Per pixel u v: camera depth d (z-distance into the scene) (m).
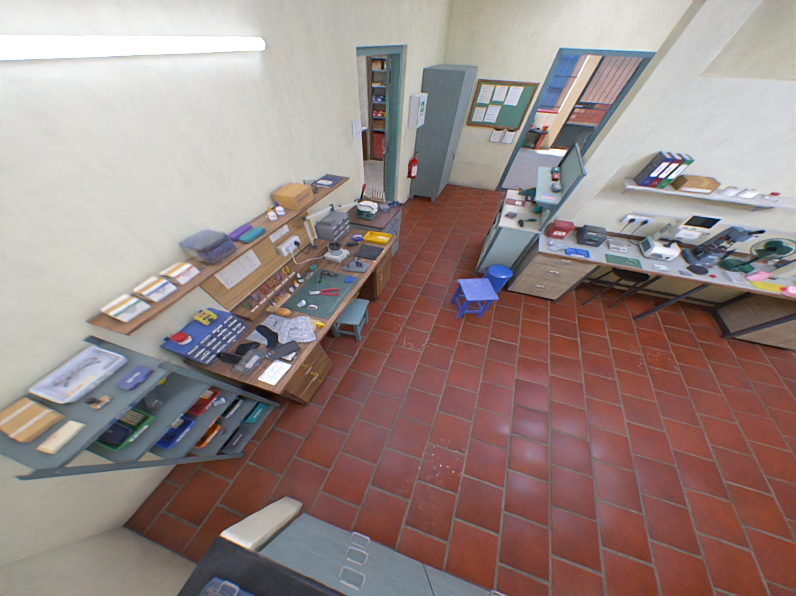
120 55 0.779
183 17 0.878
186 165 1.060
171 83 0.916
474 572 1.371
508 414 1.950
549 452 1.779
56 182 0.758
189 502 1.543
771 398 2.091
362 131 5.205
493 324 2.557
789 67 2.693
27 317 0.808
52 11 0.647
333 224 2.110
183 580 1.227
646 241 2.242
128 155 0.883
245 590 0.840
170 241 1.115
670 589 1.346
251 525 1.063
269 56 1.209
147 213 0.998
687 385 2.153
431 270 3.120
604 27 2.825
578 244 2.318
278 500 1.459
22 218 0.726
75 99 0.732
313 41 1.406
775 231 1.997
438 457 1.740
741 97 1.487
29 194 0.721
